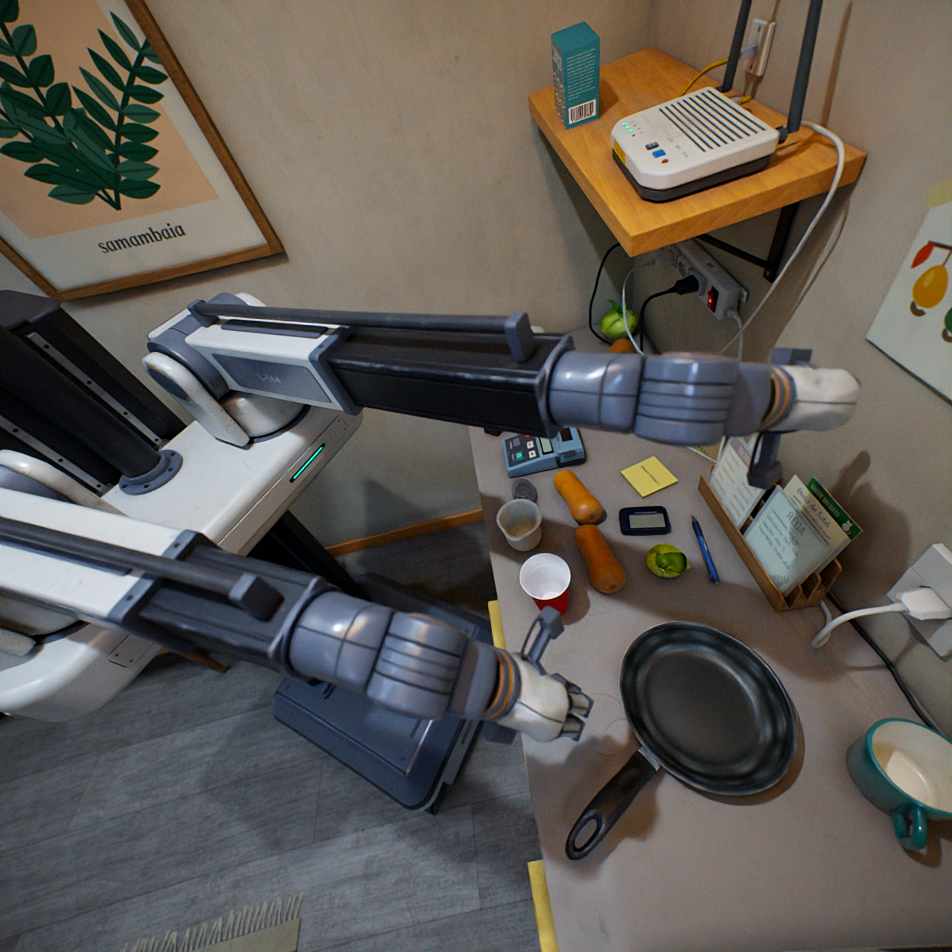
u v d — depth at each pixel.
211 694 1.733
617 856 0.619
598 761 0.679
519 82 0.949
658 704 0.702
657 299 1.131
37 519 0.497
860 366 0.588
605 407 0.382
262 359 0.591
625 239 0.559
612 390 0.377
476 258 1.164
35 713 0.597
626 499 0.936
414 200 1.060
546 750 0.699
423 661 0.355
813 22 0.492
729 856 0.601
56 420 0.665
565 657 0.771
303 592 0.402
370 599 1.492
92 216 1.016
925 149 0.471
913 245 0.496
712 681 0.706
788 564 0.713
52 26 0.840
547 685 0.440
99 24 0.840
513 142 1.012
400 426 1.523
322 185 1.022
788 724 0.636
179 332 0.673
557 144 0.784
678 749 0.666
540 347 0.421
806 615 0.743
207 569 0.391
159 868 1.448
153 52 0.864
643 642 0.732
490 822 1.320
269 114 0.937
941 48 0.448
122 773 1.638
